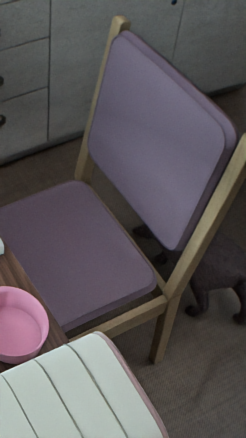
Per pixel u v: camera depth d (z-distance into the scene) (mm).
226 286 1569
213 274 1546
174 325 1771
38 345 897
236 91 2209
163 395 1685
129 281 1293
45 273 1290
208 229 1096
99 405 653
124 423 645
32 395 658
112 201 1955
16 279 945
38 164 2024
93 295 1278
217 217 1064
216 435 1638
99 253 1314
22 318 915
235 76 2032
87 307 1271
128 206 1947
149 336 1757
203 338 1754
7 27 1412
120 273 1298
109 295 1281
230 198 1019
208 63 1899
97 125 1228
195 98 934
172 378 1705
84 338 703
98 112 1202
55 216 1354
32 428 642
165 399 1680
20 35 1457
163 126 1023
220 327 1768
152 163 1104
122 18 1023
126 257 1315
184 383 1698
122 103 1099
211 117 915
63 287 1280
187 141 990
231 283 1550
